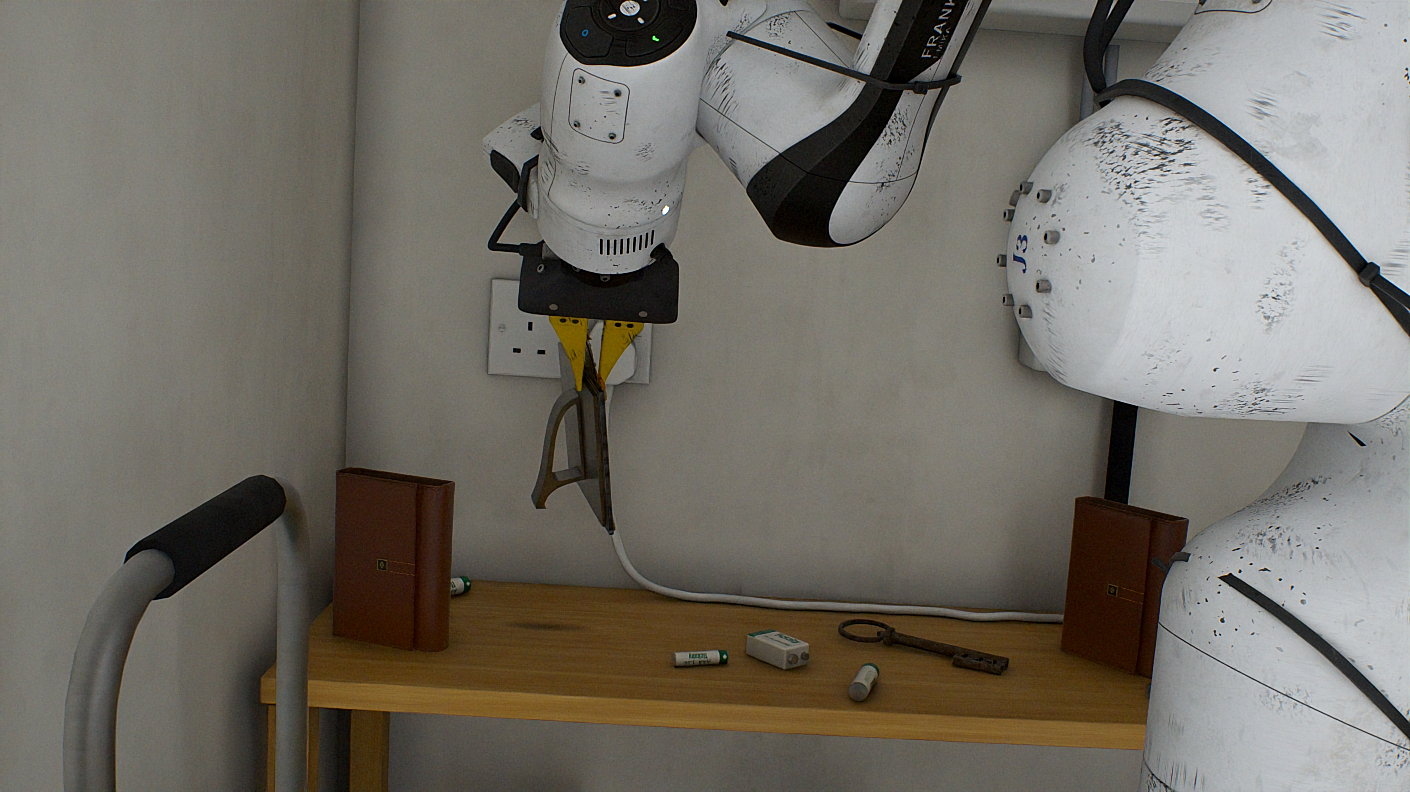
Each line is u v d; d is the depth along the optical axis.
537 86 1.163
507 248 0.848
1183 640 0.475
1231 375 0.426
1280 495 0.501
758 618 1.136
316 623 1.044
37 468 0.611
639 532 1.215
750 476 1.210
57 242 0.617
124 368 0.703
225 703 0.901
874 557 1.222
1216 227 0.408
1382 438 0.467
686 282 1.187
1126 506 1.075
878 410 1.205
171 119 0.746
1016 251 0.454
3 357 0.573
